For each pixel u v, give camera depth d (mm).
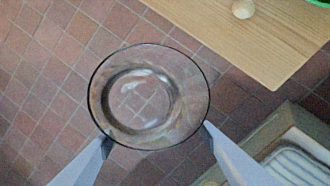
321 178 634
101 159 127
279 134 761
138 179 1436
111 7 1282
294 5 369
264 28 388
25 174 1742
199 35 423
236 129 1195
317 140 697
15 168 1764
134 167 1432
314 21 365
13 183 1805
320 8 359
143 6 1222
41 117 1588
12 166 1770
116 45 1312
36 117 1598
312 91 1058
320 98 1052
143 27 1244
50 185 87
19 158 1729
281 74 394
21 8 1470
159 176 1386
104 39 1327
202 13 414
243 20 396
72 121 1508
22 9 1465
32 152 1675
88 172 105
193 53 1192
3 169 1810
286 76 392
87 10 1326
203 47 1168
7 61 1585
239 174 85
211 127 143
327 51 1008
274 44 388
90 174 107
